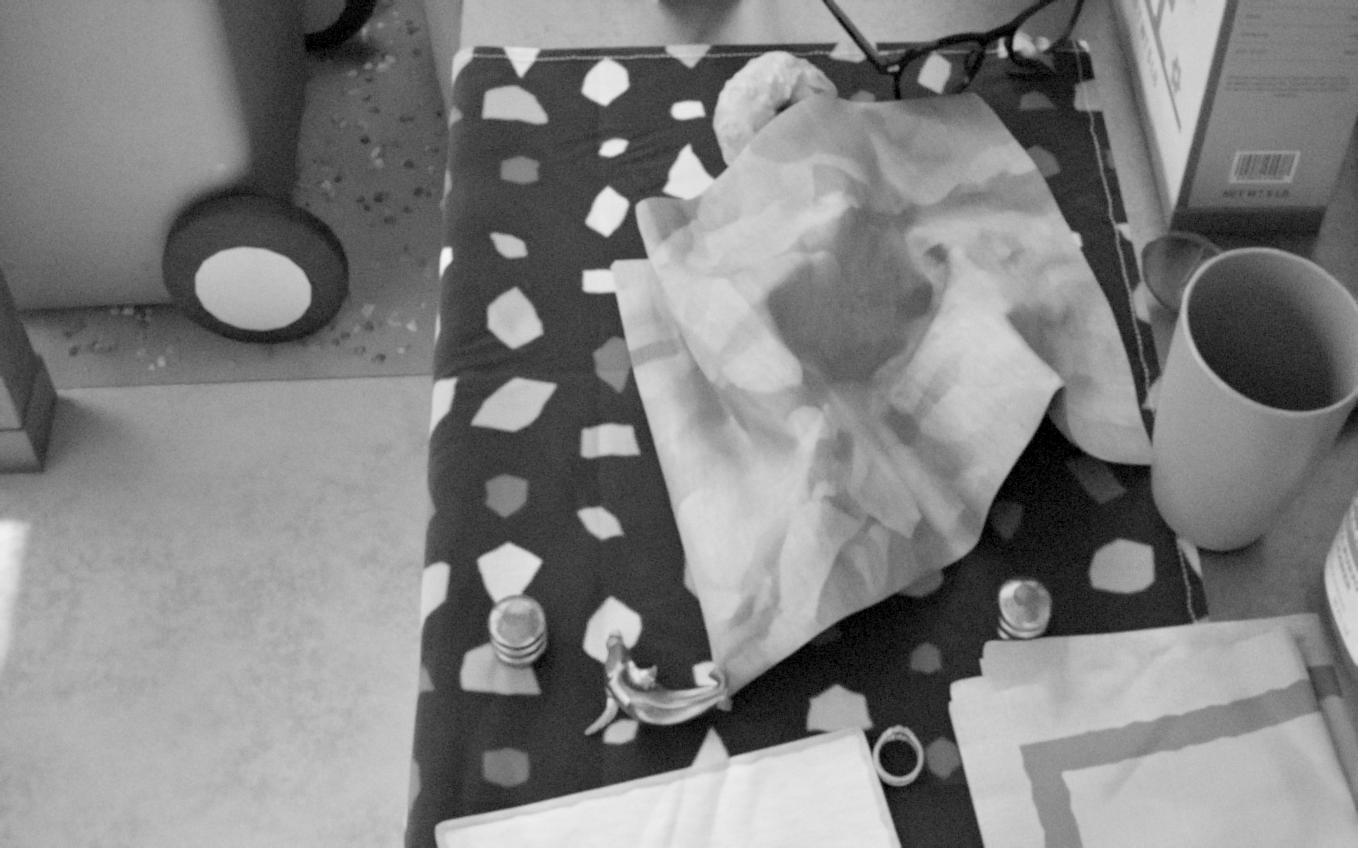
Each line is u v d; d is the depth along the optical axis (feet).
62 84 5.847
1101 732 2.626
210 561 6.240
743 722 2.656
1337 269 3.118
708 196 3.038
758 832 2.558
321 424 6.549
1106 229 3.160
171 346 6.733
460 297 3.063
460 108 3.306
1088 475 2.884
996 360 2.799
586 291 3.085
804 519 2.638
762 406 2.747
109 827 5.702
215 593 6.171
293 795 5.771
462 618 2.736
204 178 6.237
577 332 3.038
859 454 2.729
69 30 5.664
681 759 2.624
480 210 3.166
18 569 6.220
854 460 2.712
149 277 6.631
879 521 2.689
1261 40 2.824
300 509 6.354
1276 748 2.609
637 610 2.755
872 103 3.205
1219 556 2.806
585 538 2.824
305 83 7.368
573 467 2.895
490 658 2.709
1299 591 2.771
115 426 6.547
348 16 7.397
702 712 2.634
